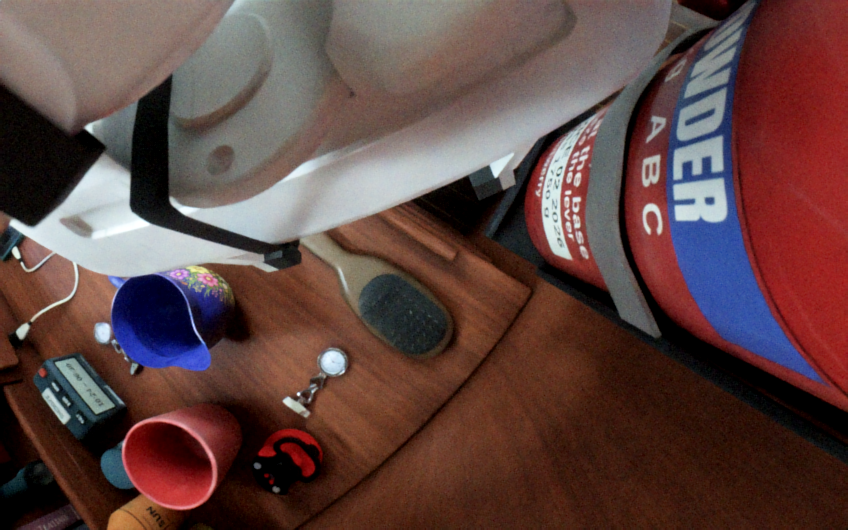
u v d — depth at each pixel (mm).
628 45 54
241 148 73
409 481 153
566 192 101
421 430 213
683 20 563
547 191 123
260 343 349
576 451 63
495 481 88
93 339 455
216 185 71
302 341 327
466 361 228
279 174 68
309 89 70
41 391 386
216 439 261
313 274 358
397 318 275
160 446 301
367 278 313
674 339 58
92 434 338
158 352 334
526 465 80
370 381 268
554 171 122
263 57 82
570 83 63
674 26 579
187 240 115
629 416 53
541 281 225
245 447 289
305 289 354
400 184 87
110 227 120
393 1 58
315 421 272
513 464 88
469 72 68
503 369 178
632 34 52
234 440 278
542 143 160
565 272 111
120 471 300
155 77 56
